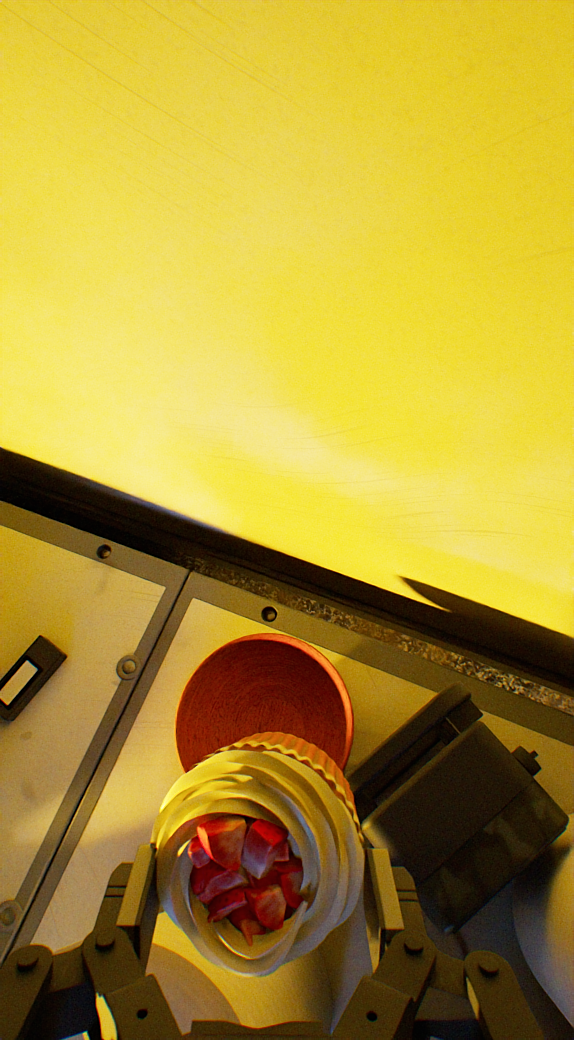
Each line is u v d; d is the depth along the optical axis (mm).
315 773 240
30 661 594
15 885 547
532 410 284
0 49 226
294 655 542
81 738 578
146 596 612
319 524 511
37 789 569
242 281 283
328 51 182
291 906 232
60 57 219
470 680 551
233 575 1314
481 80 174
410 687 555
